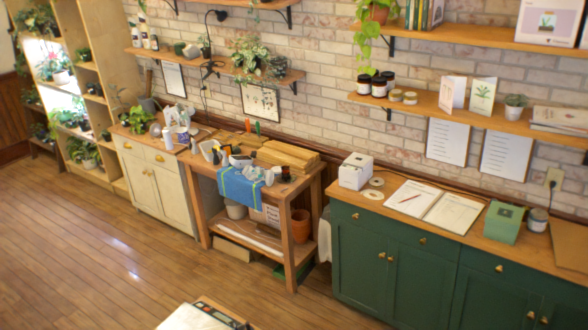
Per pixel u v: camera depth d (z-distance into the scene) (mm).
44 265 3414
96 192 4243
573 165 2004
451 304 2290
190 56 2999
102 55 3343
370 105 2504
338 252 2636
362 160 2436
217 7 2868
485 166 2240
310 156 2761
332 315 2833
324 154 2852
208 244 3430
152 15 3290
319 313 2853
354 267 2622
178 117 3231
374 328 2728
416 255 2284
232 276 3183
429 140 2364
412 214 2195
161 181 3404
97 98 3596
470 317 2262
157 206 3609
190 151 3089
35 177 4561
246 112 3136
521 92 1996
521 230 2058
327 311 2862
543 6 1629
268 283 3102
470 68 2083
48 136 4493
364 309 2726
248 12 2370
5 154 4776
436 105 2091
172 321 1625
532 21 1671
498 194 2269
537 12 1648
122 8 3375
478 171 2276
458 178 2376
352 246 2552
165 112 3247
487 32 1867
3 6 4431
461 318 2301
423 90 2253
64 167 4611
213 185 3497
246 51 2577
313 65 2616
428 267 2282
